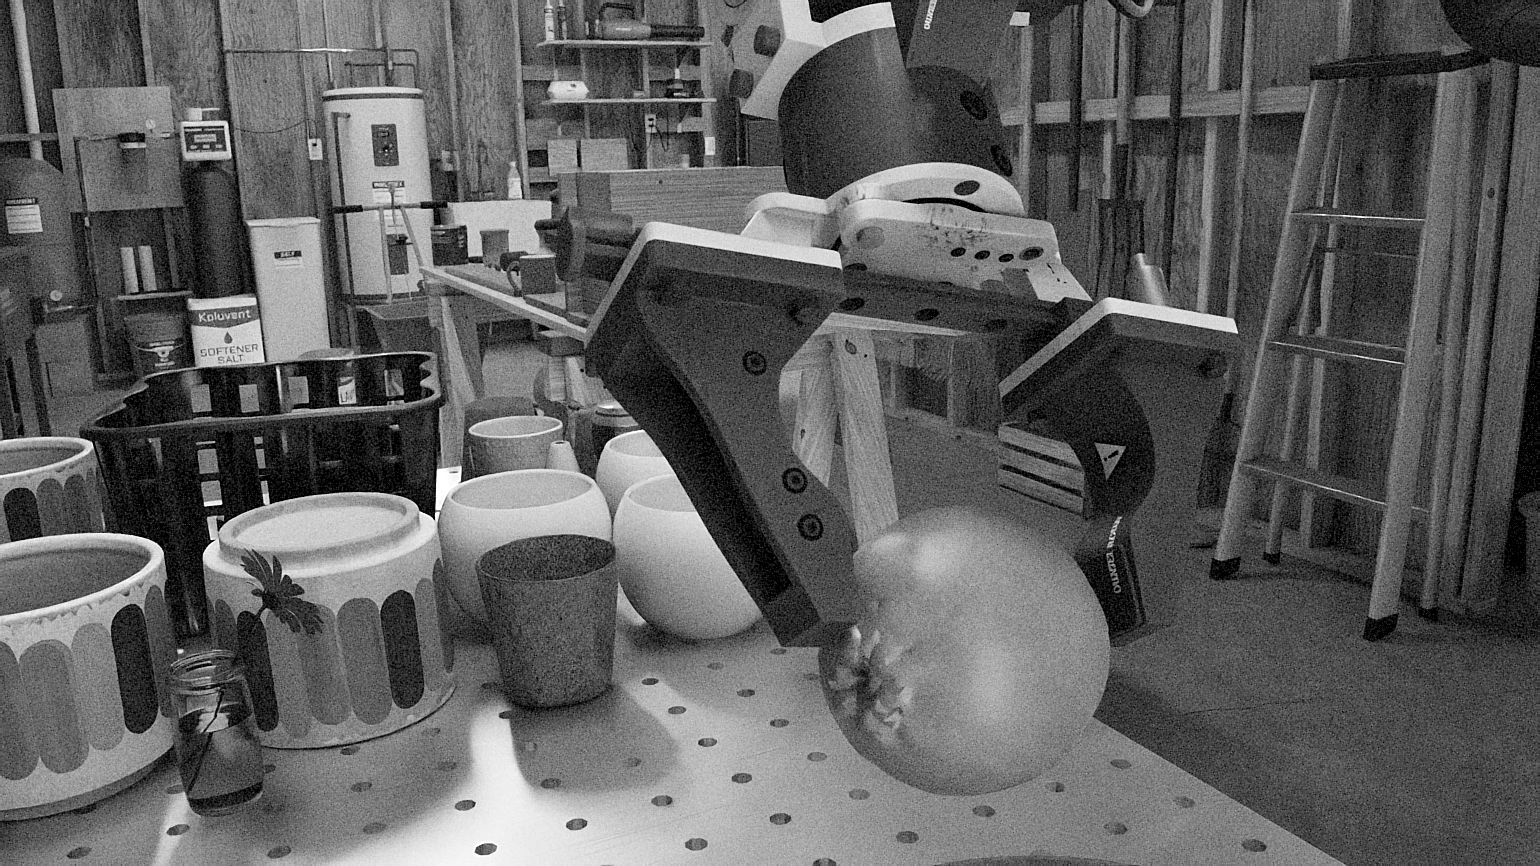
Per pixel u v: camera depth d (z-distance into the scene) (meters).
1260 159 3.091
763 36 0.278
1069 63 3.710
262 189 6.457
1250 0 2.853
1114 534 0.262
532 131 6.990
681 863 0.601
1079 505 3.409
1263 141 3.074
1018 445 3.627
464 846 0.620
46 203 5.574
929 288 0.272
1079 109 3.468
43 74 5.859
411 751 0.723
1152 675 2.397
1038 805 0.645
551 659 0.762
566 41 6.705
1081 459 0.291
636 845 0.618
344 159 6.071
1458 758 2.018
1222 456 3.115
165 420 1.066
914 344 4.400
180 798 0.670
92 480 0.986
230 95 6.167
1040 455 3.788
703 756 0.710
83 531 0.970
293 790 0.679
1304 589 2.830
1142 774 0.673
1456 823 1.822
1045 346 0.288
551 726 0.753
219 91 6.256
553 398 2.196
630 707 0.777
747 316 0.233
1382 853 1.754
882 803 0.653
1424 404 2.472
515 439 1.115
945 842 0.613
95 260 6.073
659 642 0.881
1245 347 3.224
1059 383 0.285
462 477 1.301
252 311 5.987
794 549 0.219
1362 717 2.183
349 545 0.723
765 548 0.236
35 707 0.624
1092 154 3.673
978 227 0.260
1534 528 2.467
